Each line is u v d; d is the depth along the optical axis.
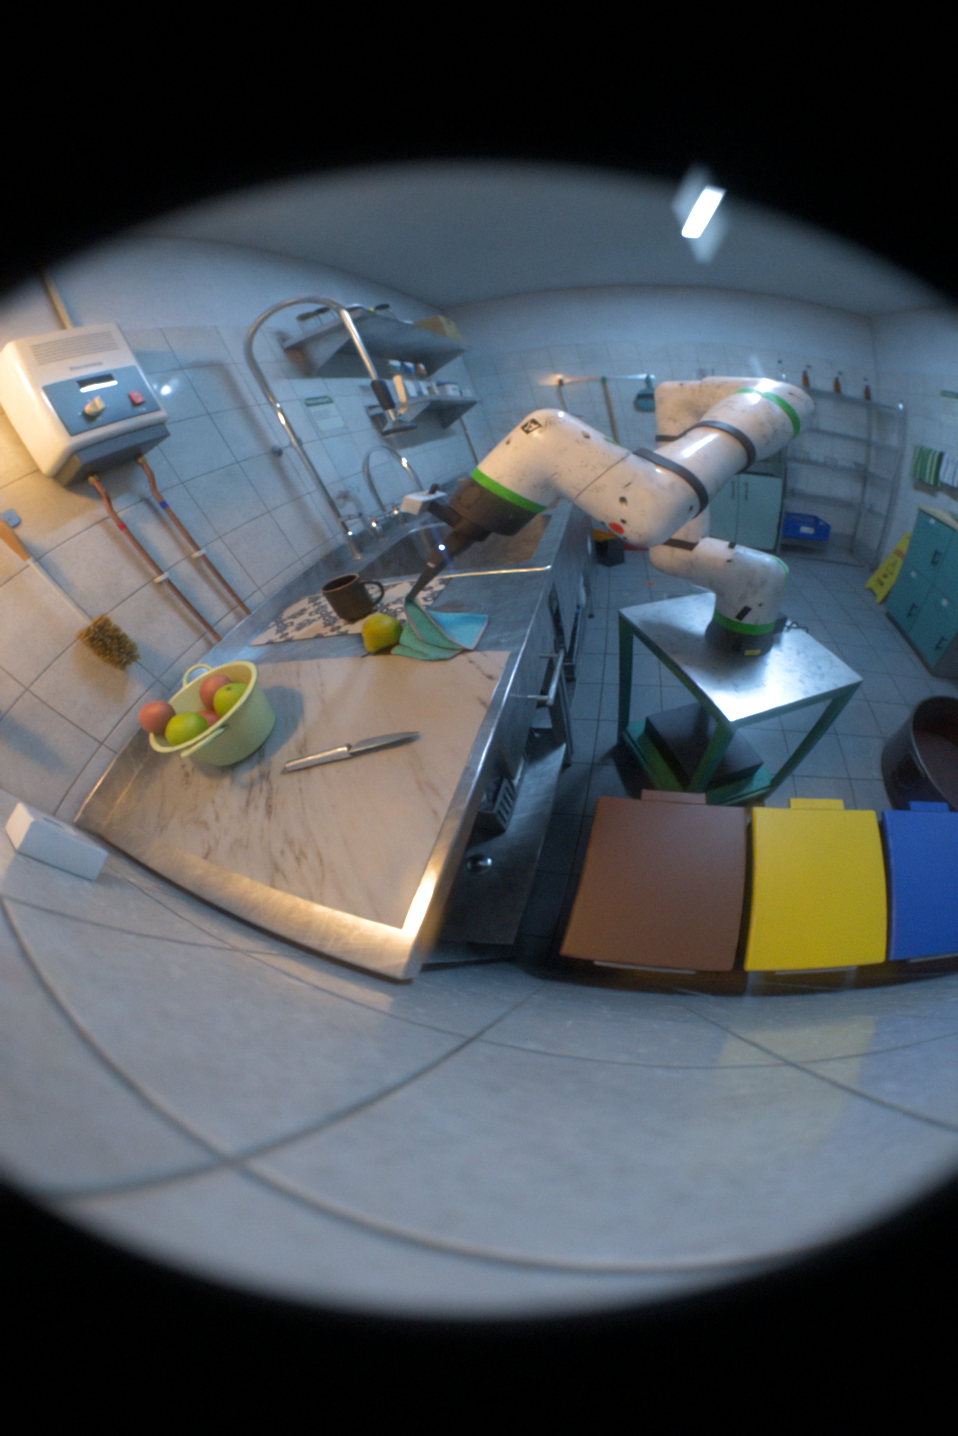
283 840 0.434
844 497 1.693
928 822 0.443
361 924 0.344
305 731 0.561
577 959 0.963
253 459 0.704
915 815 0.464
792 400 0.236
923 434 0.632
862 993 0.314
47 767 0.452
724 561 0.577
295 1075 0.081
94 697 0.537
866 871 0.446
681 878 0.558
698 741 1.095
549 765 1.229
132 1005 0.082
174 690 0.695
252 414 0.620
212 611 0.762
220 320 0.301
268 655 0.779
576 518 1.217
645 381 1.460
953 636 0.952
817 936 0.412
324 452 0.917
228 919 0.372
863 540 1.908
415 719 0.521
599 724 1.533
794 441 1.475
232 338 0.383
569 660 1.529
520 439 0.301
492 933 0.909
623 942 0.512
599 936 0.529
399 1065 0.115
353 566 1.061
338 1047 0.120
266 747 0.560
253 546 0.818
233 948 0.247
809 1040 0.147
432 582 0.813
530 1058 0.151
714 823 0.604
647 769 1.203
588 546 1.765
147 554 0.546
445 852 0.382
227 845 0.447
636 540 0.367
